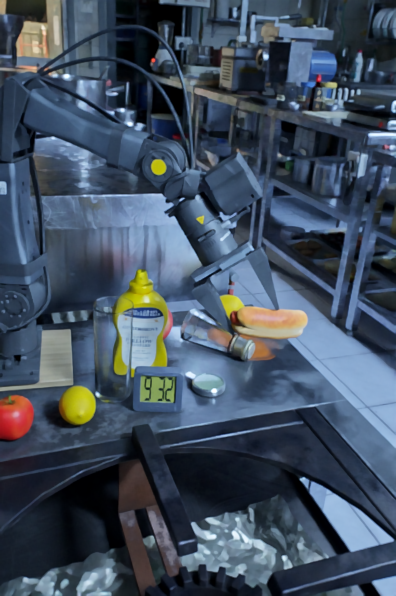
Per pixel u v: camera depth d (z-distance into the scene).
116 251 1.172
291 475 1.009
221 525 0.886
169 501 0.679
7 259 0.886
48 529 0.871
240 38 3.926
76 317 2.023
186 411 0.896
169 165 0.783
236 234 3.743
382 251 3.024
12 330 0.943
